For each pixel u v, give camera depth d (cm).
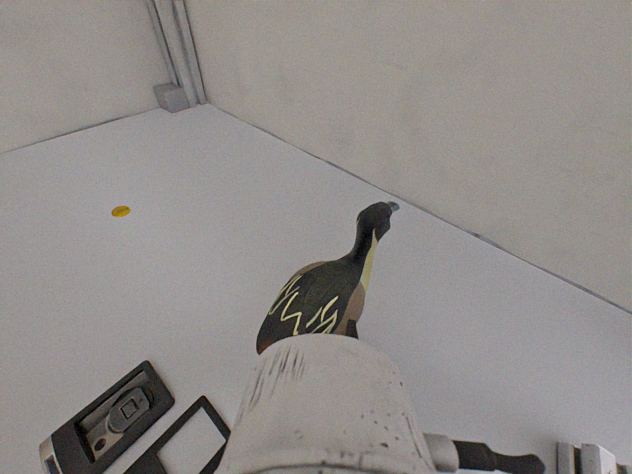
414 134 28.7
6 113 31.1
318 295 18.2
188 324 20.7
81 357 18.3
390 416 8.0
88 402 16.7
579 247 25.7
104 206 28.2
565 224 25.1
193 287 22.9
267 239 27.6
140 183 31.4
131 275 23.0
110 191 29.9
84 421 15.7
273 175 35.5
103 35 34.7
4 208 26.5
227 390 17.9
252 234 27.8
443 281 26.4
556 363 21.9
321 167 38.1
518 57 20.3
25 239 24.3
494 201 28.2
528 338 23.1
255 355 19.7
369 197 34.5
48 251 23.7
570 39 18.1
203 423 16.6
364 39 26.2
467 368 20.8
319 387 8.4
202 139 39.7
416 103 26.6
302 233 28.8
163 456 15.3
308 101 34.7
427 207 33.9
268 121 42.4
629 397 20.6
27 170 30.7
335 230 29.6
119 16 35.0
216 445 15.9
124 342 19.3
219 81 43.4
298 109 36.4
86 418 15.8
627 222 22.3
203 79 45.4
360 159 35.6
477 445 8.9
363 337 21.5
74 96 35.7
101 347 18.9
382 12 23.8
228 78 41.7
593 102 19.3
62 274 22.4
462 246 30.2
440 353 21.3
